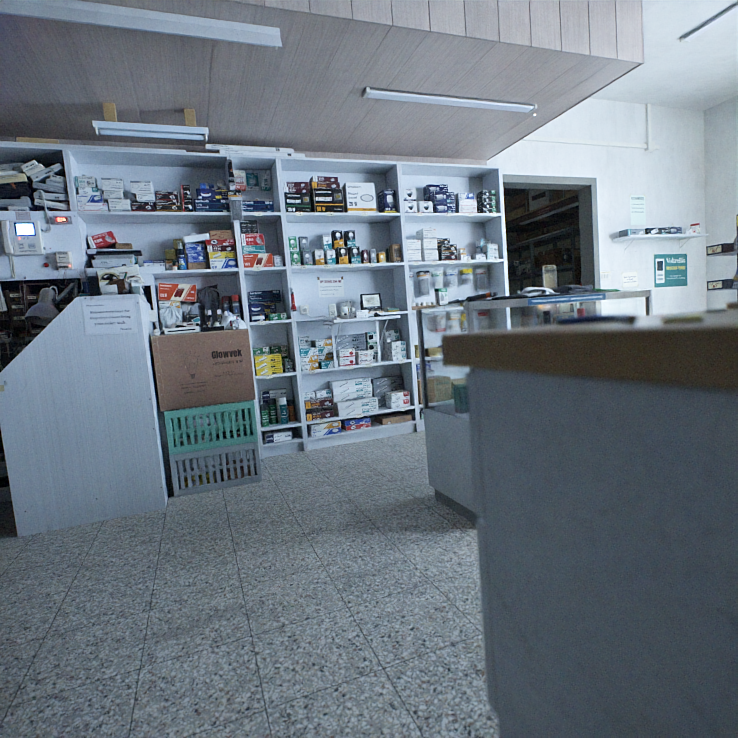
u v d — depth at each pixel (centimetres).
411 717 105.8
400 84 275.5
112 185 300.1
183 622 149.2
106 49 220.8
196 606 157.6
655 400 27.1
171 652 135.1
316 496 254.0
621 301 484.6
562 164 448.9
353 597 155.1
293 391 367.5
